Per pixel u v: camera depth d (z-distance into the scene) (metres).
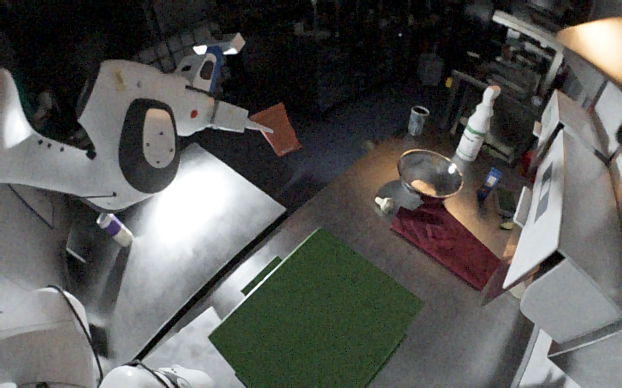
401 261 0.590
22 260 0.320
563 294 0.169
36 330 0.113
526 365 0.397
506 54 1.916
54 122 3.146
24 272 0.313
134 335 0.478
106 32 3.057
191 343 0.480
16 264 0.287
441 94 2.905
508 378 0.402
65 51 2.367
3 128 0.055
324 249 0.375
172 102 0.233
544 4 2.631
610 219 0.168
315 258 0.368
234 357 0.296
